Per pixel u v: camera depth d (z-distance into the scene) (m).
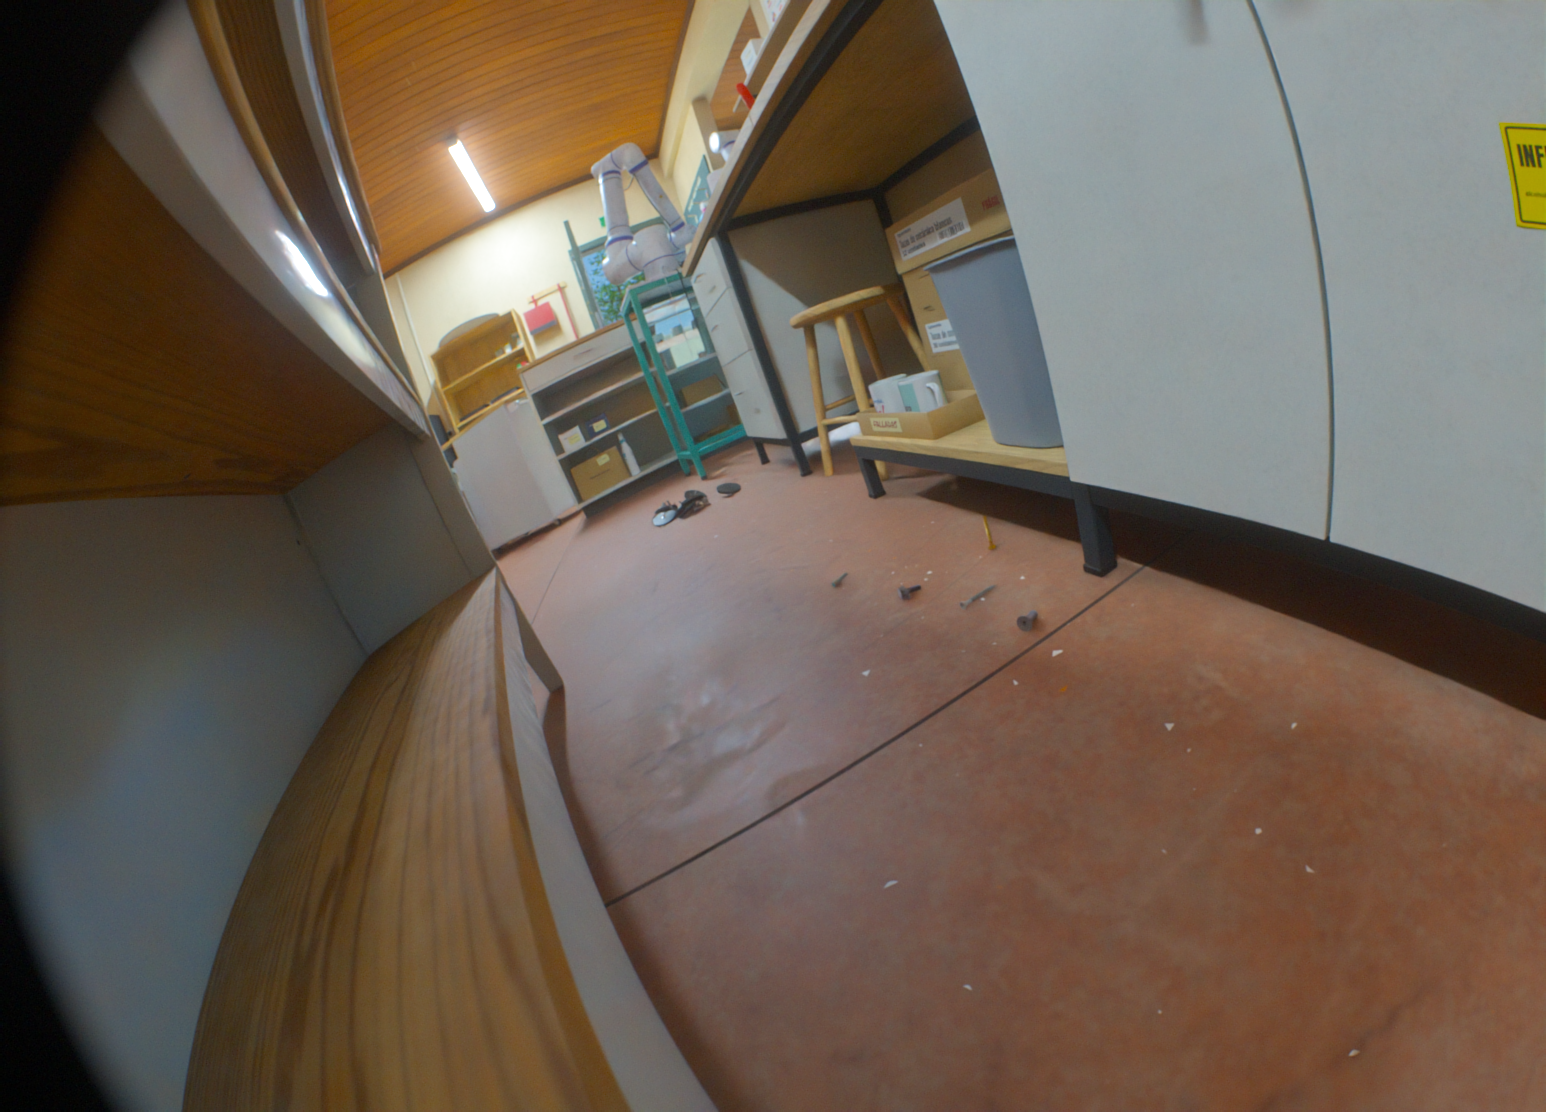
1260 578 0.536
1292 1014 0.190
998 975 0.281
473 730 0.212
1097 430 0.506
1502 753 0.236
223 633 0.211
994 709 0.503
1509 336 0.150
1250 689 0.412
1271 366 0.312
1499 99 0.075
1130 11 0.214
